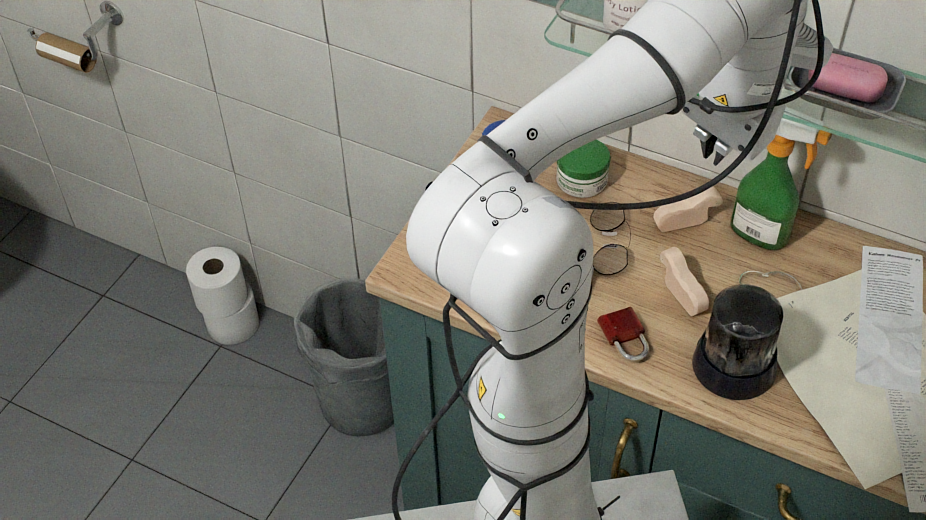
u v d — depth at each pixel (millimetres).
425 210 800
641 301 1639
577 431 956
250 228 2464
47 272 2737
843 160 1643
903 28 1460
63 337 2620
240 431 2463
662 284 1656
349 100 2036
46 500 2373
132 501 2368
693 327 1610
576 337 861
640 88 832
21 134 2627
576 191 1747
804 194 1717
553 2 1684
